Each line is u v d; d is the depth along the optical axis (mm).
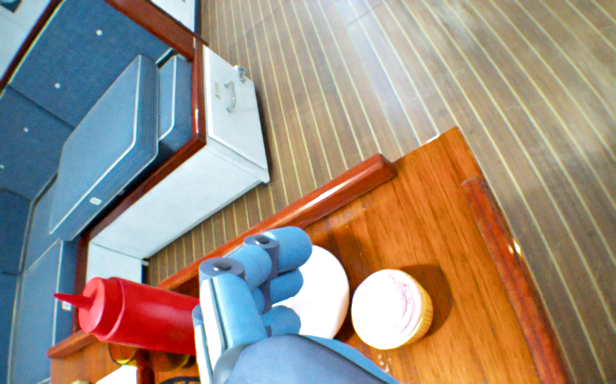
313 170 1498
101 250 1728
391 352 328
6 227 1872
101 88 1597
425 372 304
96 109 1584
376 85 1461
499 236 280
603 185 885
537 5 1160
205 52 1650
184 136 1347
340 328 365
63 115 1664
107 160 1302
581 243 877
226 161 1450
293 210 410
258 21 2148
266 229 425
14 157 1793
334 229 410
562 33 1078
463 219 333
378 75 1473
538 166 1009
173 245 1866
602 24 1002
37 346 1443
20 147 1753
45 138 1741
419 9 1467
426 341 314
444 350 302
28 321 1590
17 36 2007
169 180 1471
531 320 246
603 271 822
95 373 587
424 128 1274
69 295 288
